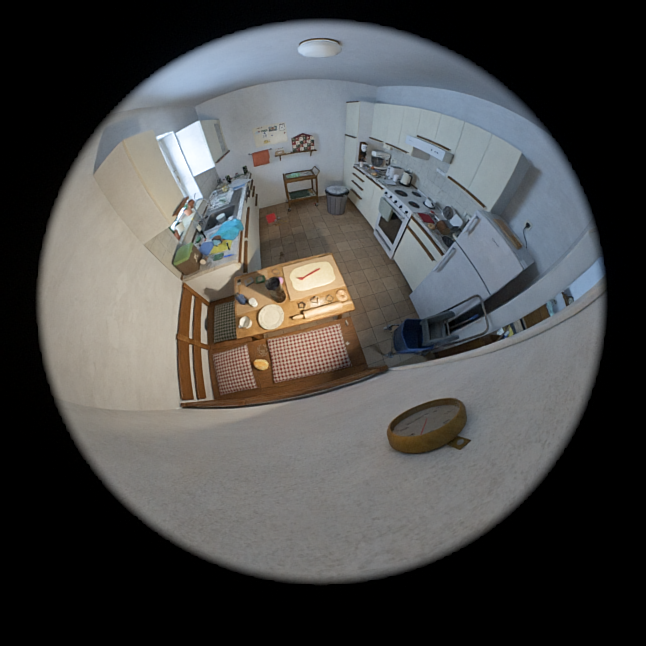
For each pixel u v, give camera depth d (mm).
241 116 1134
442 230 1226
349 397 487
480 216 670
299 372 1159
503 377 105
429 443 81
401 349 1438
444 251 1190
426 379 326
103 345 252
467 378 186
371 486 64
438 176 1264
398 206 1595
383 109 1015
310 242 2417
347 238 2448
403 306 1926
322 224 2612
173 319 906
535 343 89
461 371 236
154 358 614
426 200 1473
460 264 1022
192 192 1359
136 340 504
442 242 1220
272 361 1209
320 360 1194
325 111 1394
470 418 88
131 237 494
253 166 2081
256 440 219
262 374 1183
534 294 383
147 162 284
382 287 2050
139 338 532
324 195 3094
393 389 381
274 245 2416
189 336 1059
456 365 295
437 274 1341
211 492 50
